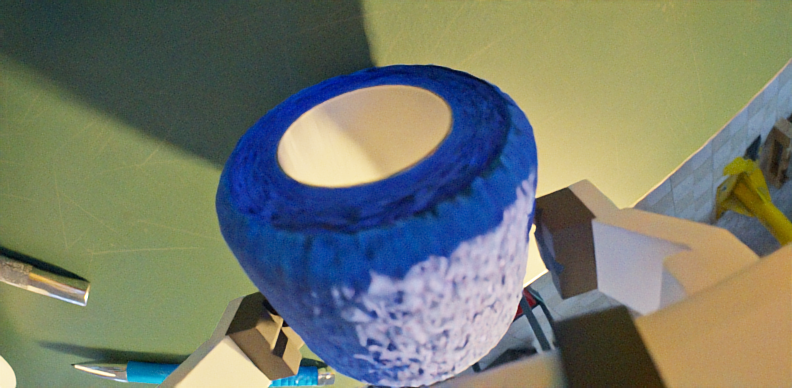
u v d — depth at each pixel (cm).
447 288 5.1
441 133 7.3
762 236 257.7
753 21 9.4
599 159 12.9
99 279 11.1
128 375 14.3
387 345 6.0
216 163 9.5
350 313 5.2
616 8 8.7
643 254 5.4
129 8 6.1
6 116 6.4
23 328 11.8
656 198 156.8
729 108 12.6
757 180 163.2
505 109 6.0
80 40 6.1
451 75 7.3
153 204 9.8
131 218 9.9
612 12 8.7
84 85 6.9
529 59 9.5
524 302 129.4
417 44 8.6
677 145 13.4
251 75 8.1
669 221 5.1
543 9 8.4
